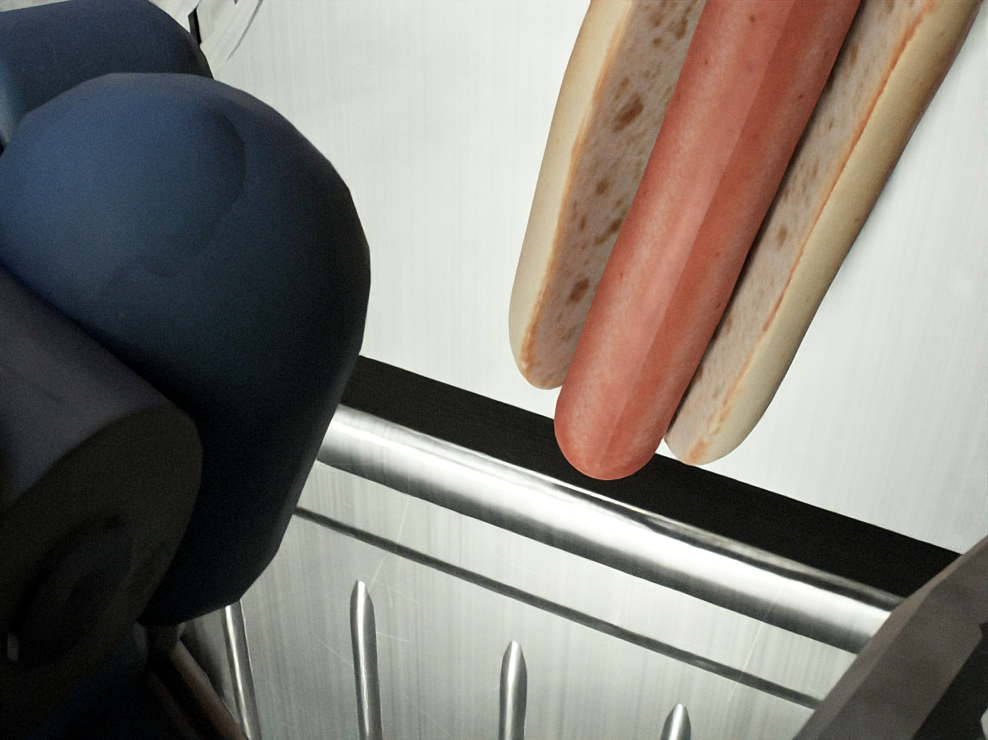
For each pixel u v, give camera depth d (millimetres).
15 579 63
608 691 343
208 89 79
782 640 297
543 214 209
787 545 288
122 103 74
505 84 235
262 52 254
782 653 299
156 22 136
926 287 222
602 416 216
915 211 215
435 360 280
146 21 135
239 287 73
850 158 181
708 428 215
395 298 275
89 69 128
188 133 73
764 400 213
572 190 204
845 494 253
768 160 184
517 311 219
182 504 75
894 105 175
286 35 250
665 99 204
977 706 67
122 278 71
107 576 70
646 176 197
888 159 184
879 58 173
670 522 294
